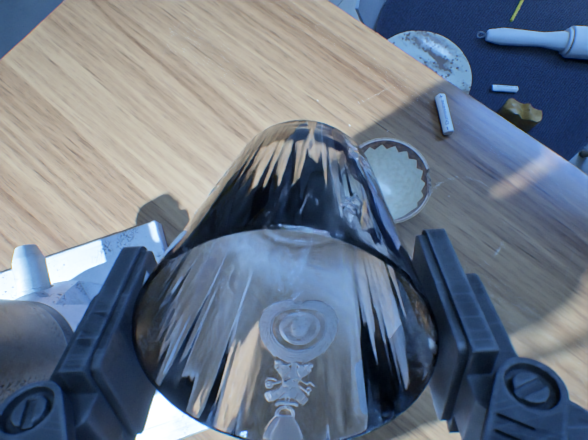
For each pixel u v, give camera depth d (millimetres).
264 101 440
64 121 439
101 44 459
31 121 440
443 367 92
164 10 468
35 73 453
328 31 458
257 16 464
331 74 446
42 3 1347
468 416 84
